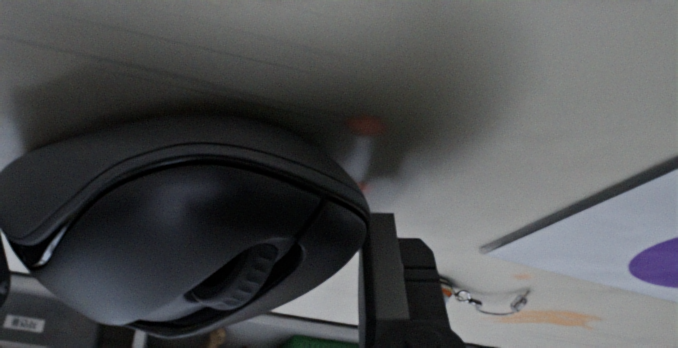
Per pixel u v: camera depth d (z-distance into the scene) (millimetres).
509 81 96
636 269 157
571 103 99
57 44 98
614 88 95
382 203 140
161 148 96
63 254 112
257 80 102
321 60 96
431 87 99
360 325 122
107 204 100
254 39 93
